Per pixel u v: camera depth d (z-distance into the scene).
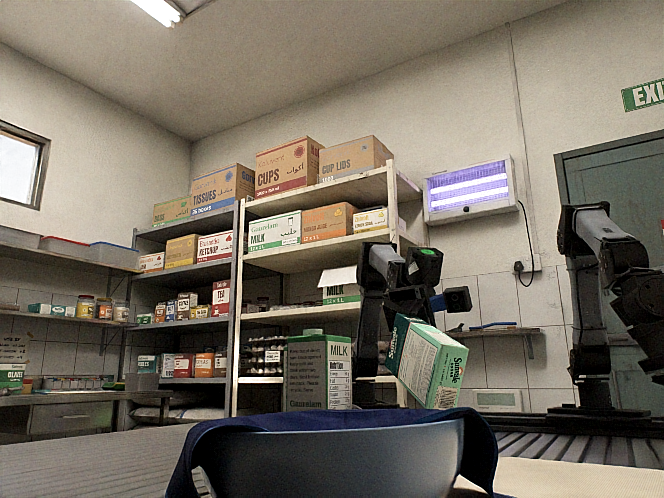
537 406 2.277
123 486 0.543
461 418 0.393
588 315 1.006
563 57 2.581
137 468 0.652
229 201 3.078
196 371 2.917
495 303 2.486
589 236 0.895
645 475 0.552
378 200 2.844
